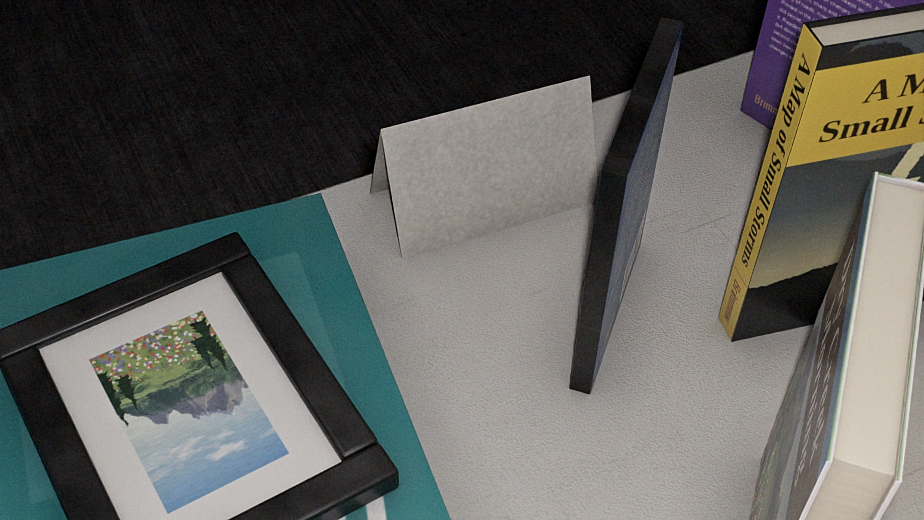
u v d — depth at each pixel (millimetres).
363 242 802
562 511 666
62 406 622
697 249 802
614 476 681
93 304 669
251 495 594
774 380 729
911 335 454
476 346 743
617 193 587
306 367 641
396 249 798
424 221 786
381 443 630
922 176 670
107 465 605
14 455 622
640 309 766
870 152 641
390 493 610
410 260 791
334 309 692
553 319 759
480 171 785
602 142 873
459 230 799
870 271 477
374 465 600
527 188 805
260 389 638
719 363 737
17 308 689
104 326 666
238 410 629
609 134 879
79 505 582
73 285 701
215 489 596
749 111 891
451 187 783
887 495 417
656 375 730
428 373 729
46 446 605
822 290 731
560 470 683
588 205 828
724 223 819
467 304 766
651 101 615
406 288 775
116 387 638
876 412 431
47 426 613
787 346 747
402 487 612
